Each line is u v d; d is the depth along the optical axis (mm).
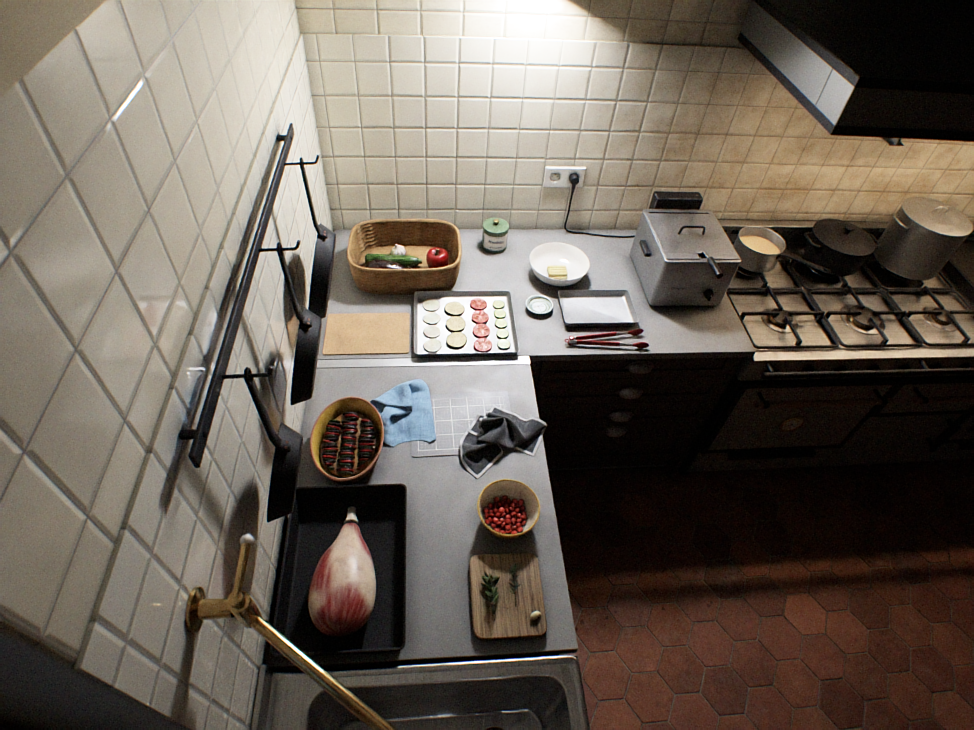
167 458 807
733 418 2263
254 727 1120
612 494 2597
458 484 1571
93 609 627
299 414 1640
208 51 1001
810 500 2625
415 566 1416
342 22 1736
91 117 642
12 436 511
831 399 2215
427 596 1369
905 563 2440
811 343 2066
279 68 1499
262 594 1239
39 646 540
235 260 1115
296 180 1652
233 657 1046
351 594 1262
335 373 1805
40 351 553
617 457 2498
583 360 2009
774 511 2580
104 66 668
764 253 2178
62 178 590
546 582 1406
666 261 1917
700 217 2091
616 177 2202
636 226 2382
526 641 1313
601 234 2360
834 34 1465
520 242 2295
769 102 2013
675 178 2223
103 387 663
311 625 1309
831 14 1531
